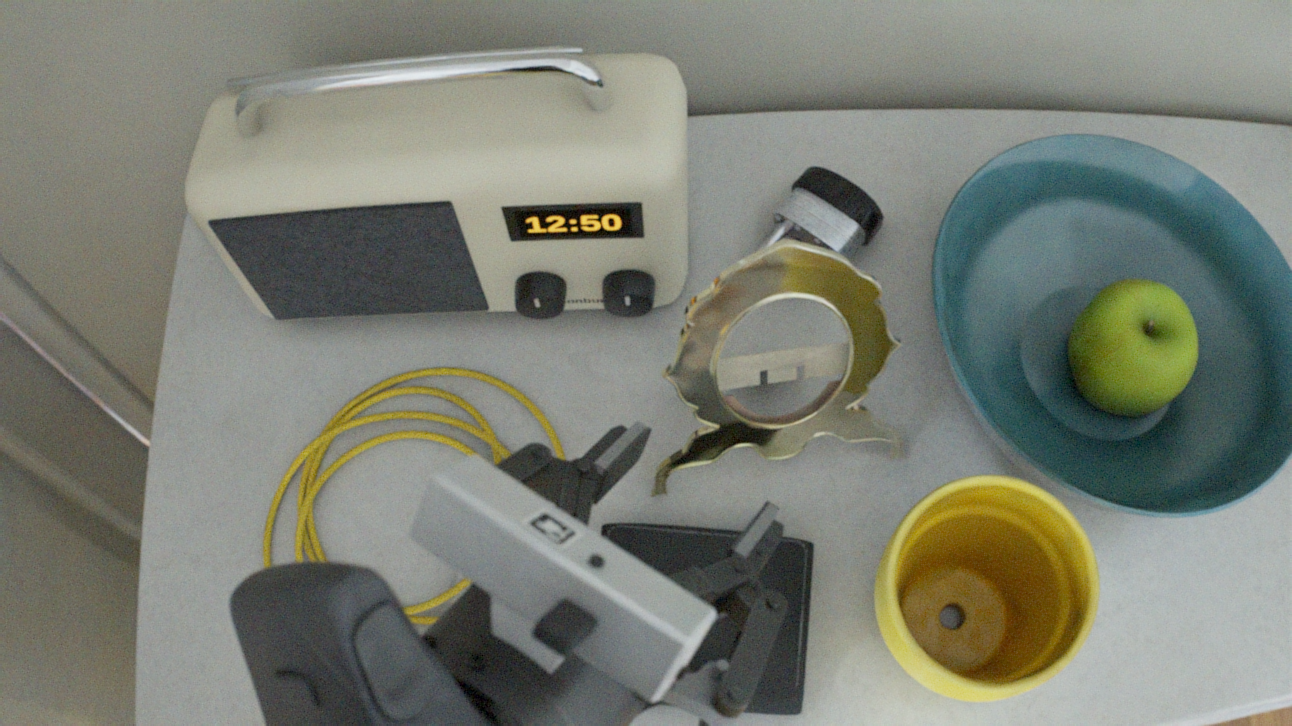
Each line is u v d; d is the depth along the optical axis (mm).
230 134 466
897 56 633
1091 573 449
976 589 535
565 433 575
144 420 1019
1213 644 531
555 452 571
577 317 601
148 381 964
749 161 641
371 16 553
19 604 769
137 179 658
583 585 288
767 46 619
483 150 459
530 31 587
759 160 641
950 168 642
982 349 574
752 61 632
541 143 460
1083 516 559
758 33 607
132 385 963
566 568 289
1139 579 545
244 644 292
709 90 657
